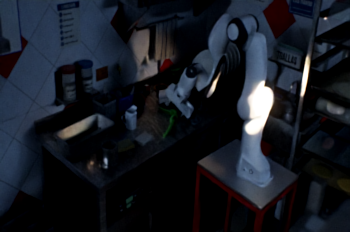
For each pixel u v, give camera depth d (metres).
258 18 2.915
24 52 2.060
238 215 3.223
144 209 2.288
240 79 2.938
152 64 2.876
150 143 2.229
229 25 1.908
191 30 3.134
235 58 2.912
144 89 2.734
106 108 2.286
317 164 2.268
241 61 3.112
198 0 3.032
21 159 2.219
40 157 2.284
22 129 2.173
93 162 2.035
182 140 2.314
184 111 2.312
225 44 2.052
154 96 2.747
